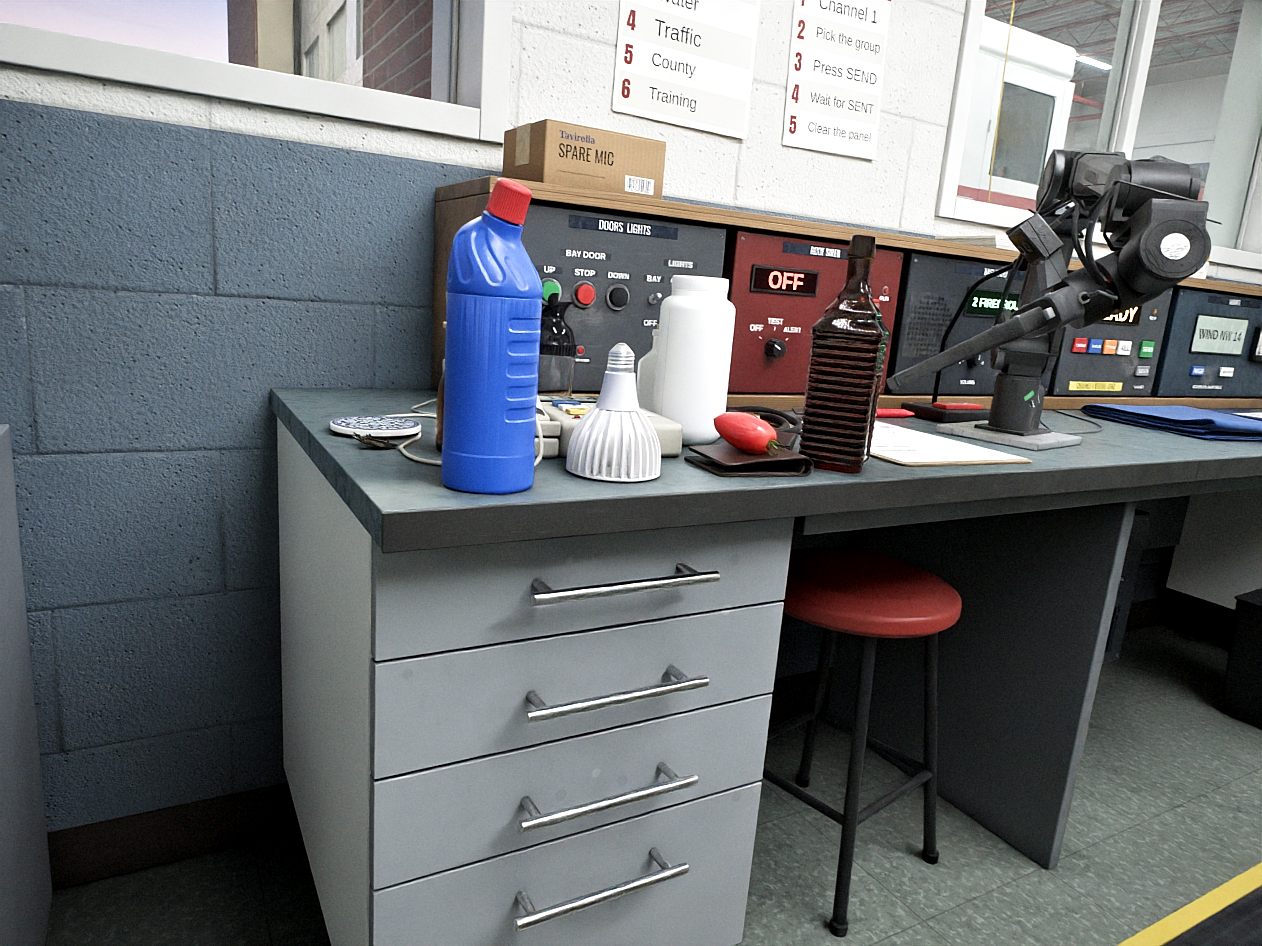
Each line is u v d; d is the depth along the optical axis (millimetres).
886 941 1265
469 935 830
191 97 1095
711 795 958
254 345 1202
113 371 1122
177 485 1194
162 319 1137
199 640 1257
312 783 1061
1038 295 1190
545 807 841
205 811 1316
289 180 1175
